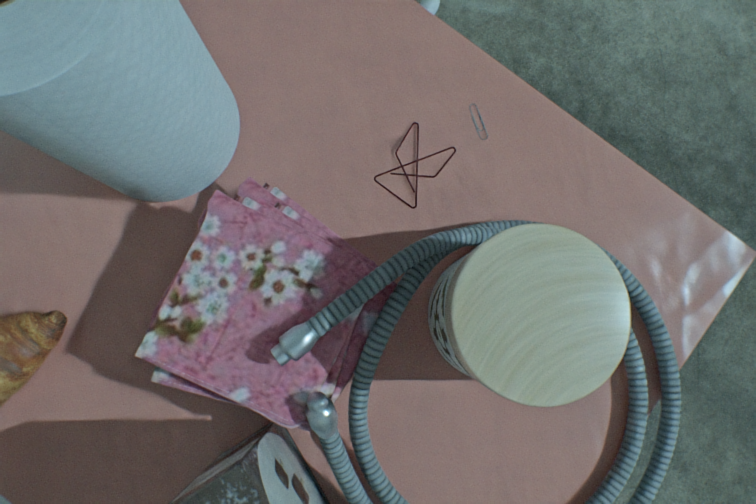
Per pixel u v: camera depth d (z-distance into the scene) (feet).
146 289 1.554
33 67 0.842
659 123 4.657
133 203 1.581
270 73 1.638
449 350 1.296
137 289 1.553
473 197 1.612
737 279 1.607
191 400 1.523
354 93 1.638
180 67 1.113
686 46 4.745
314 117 1.626
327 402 1.300
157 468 1.499
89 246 1.563
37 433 1.501
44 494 1.483
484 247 1.131
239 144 1.610
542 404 1.098
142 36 0.941
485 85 1.653
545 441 1.538
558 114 1.649
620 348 1.116
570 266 1.132
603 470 1.533
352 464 1.516
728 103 4.696
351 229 1.591
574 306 1.123
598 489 1.502
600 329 1.119
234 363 1.337
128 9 0.878
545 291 1.124
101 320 1.540
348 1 1.671
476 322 1.113
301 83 1.637
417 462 1.521
